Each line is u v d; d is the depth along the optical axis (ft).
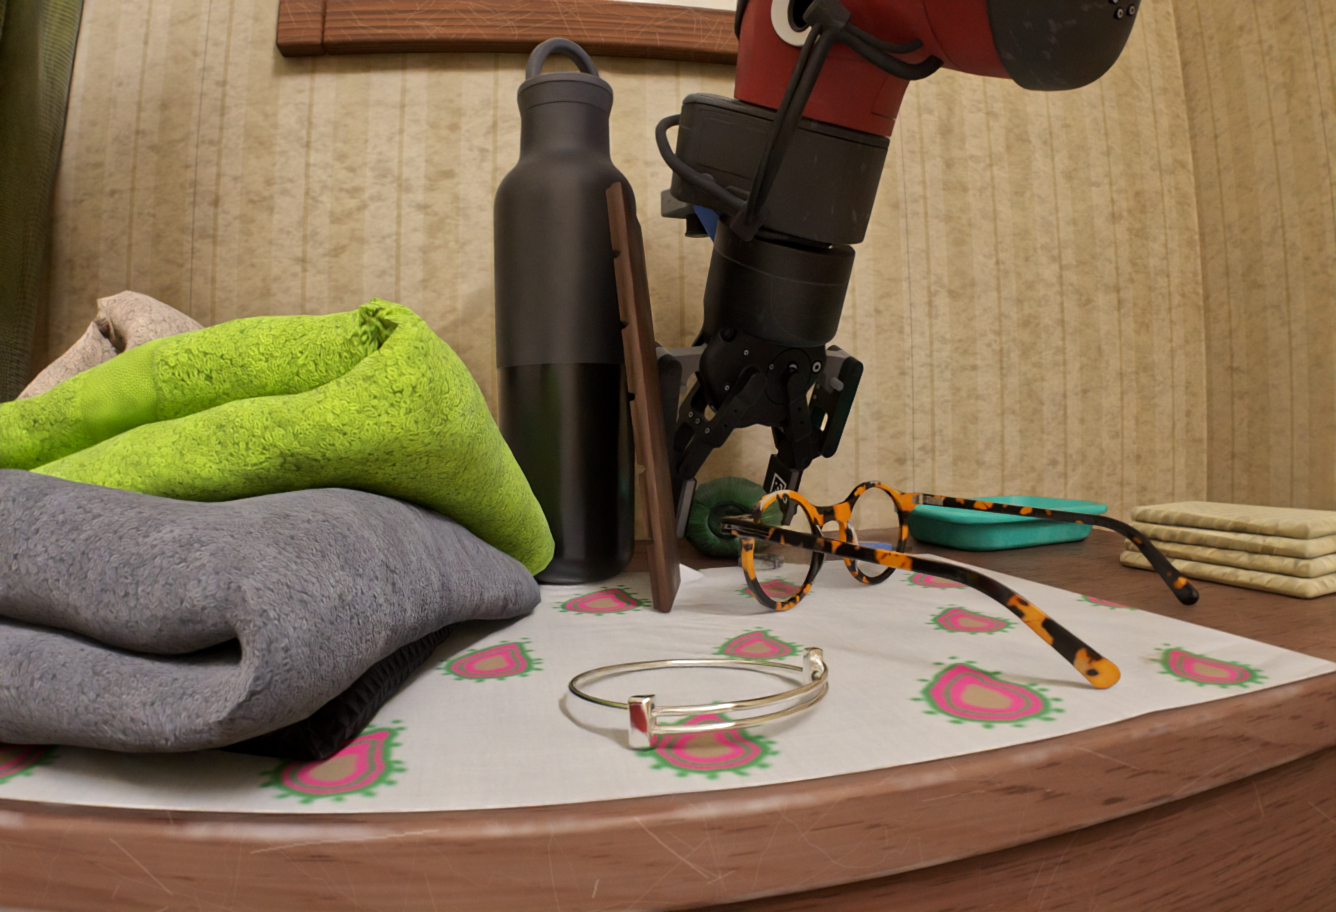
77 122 1.546
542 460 1.191
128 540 0.422
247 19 1.616
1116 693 0.617
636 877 0.475
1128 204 2.048
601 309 1.197
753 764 0.539
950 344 1.943
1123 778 0.543
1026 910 0.575
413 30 1.620
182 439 0.586
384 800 0.478
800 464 1.538
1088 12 0.749
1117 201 2.040
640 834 0.474
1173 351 2.086
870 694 0.677
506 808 0.481
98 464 0.576
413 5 1.618
